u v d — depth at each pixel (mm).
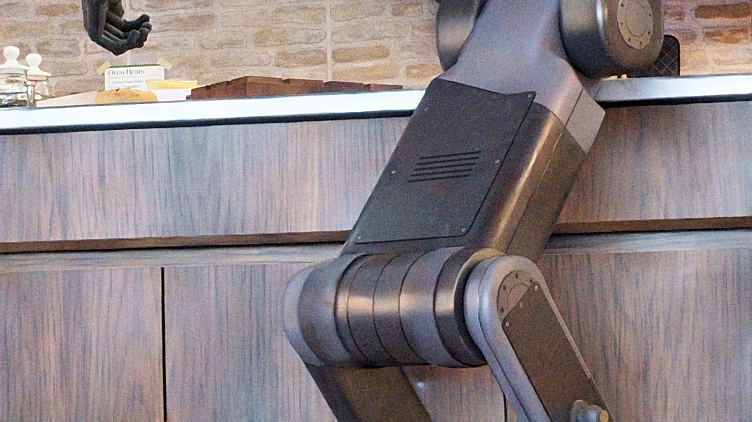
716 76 2643
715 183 2655
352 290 2097
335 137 2759
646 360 2659
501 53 2230
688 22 5687
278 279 2763
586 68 2229
